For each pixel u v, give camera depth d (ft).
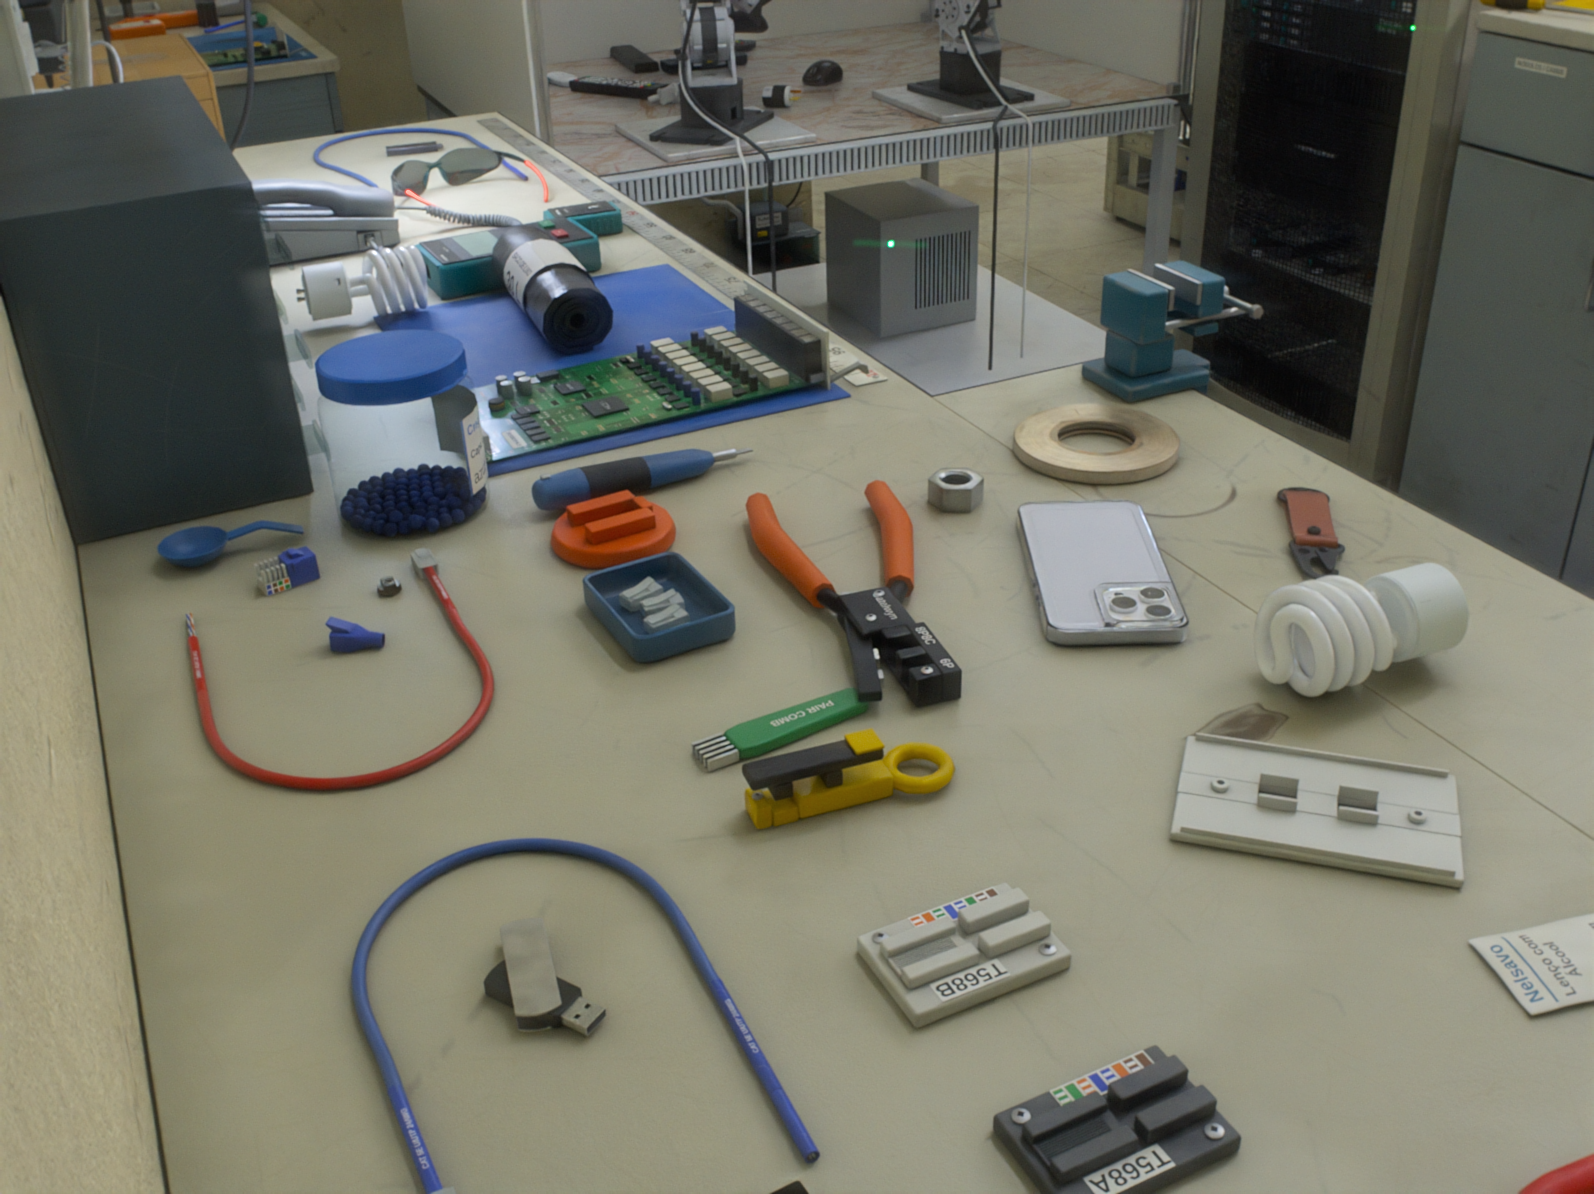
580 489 3.062
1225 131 9.322
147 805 2.279
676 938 1.993
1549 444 7.487
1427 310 8.240
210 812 2.260
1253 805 2.165
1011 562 2.849
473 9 7.761
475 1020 1.875
